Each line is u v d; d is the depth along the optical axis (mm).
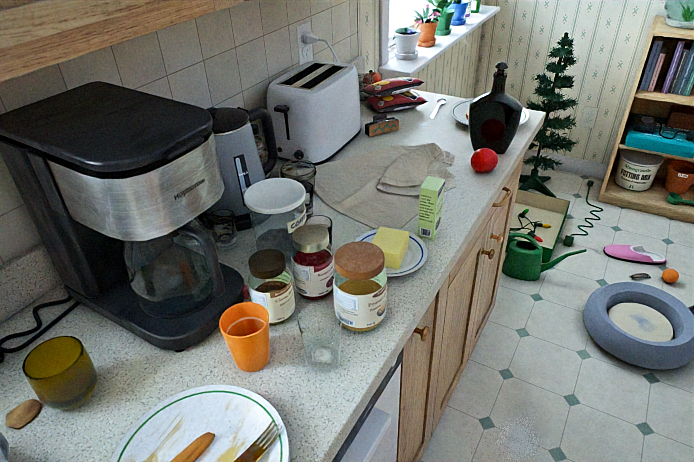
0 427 708
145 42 983
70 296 903
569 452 1604
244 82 1260
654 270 2286
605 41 2573
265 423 675
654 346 1788
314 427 693
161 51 1021
